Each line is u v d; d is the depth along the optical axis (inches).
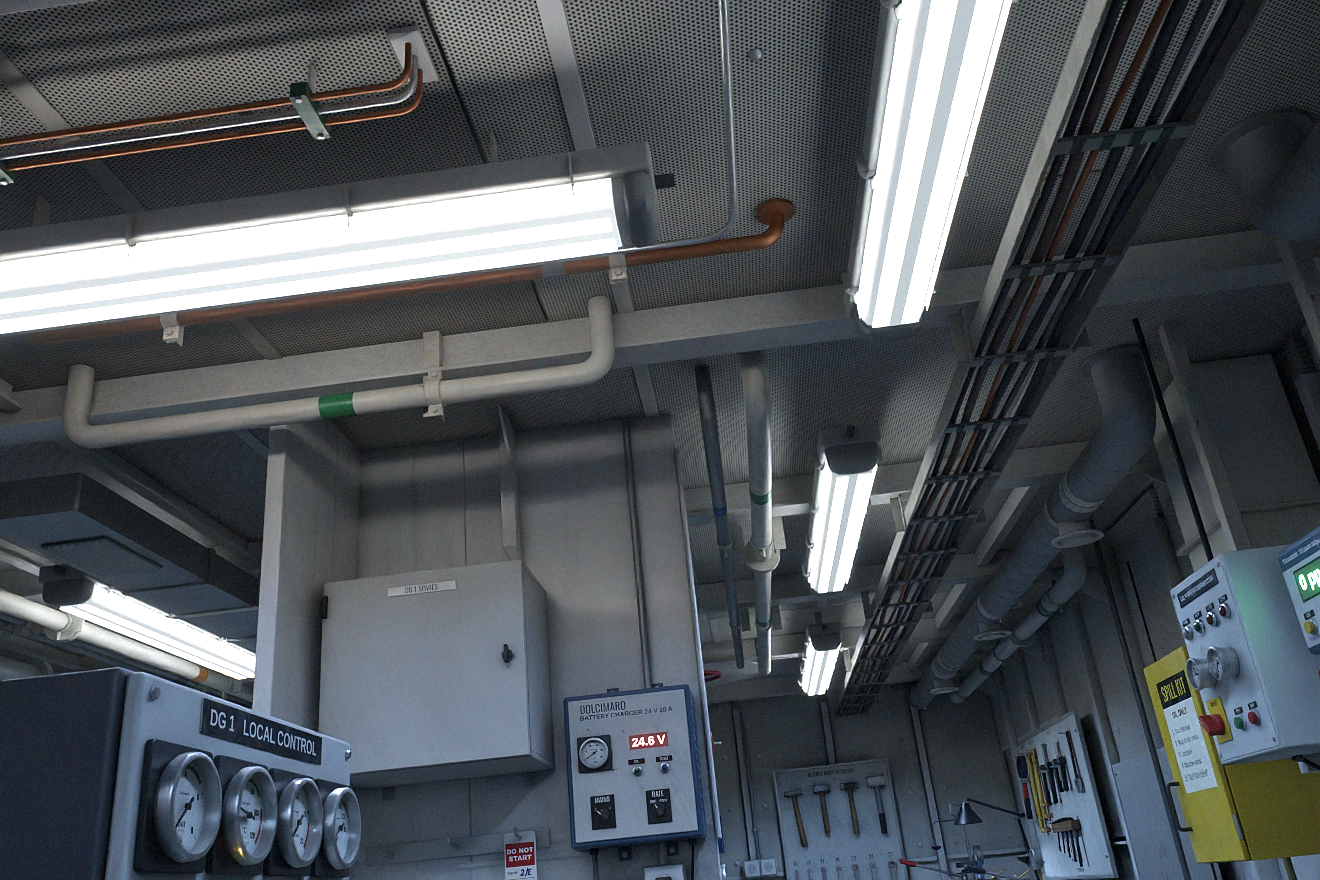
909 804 248.54
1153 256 84.97
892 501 124.24
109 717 24.25
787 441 116.40
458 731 85.42
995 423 95.81
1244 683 78.08
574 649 98.34
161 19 55.74
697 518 124.81
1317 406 100.54
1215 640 81.96
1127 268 84.77
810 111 67.06
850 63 63.45
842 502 110.81
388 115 59.19
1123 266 84.88
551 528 103.30
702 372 97.45
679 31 59.85
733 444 115.78
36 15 54.77
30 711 24.47
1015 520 143.16
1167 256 84.84
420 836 93.09
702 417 96.16
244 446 104.78
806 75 64.05
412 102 59.20
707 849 90.35
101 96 60.35
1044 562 137.00
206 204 62.99
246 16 56.07
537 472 105.81
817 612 191.05
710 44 60.99
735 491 126.58
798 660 230.14
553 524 103.44
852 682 243.38
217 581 118.98
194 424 84.11
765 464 101.57
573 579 101.03
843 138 69.80
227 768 27.72
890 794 247.09
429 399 83.02
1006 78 65.92
